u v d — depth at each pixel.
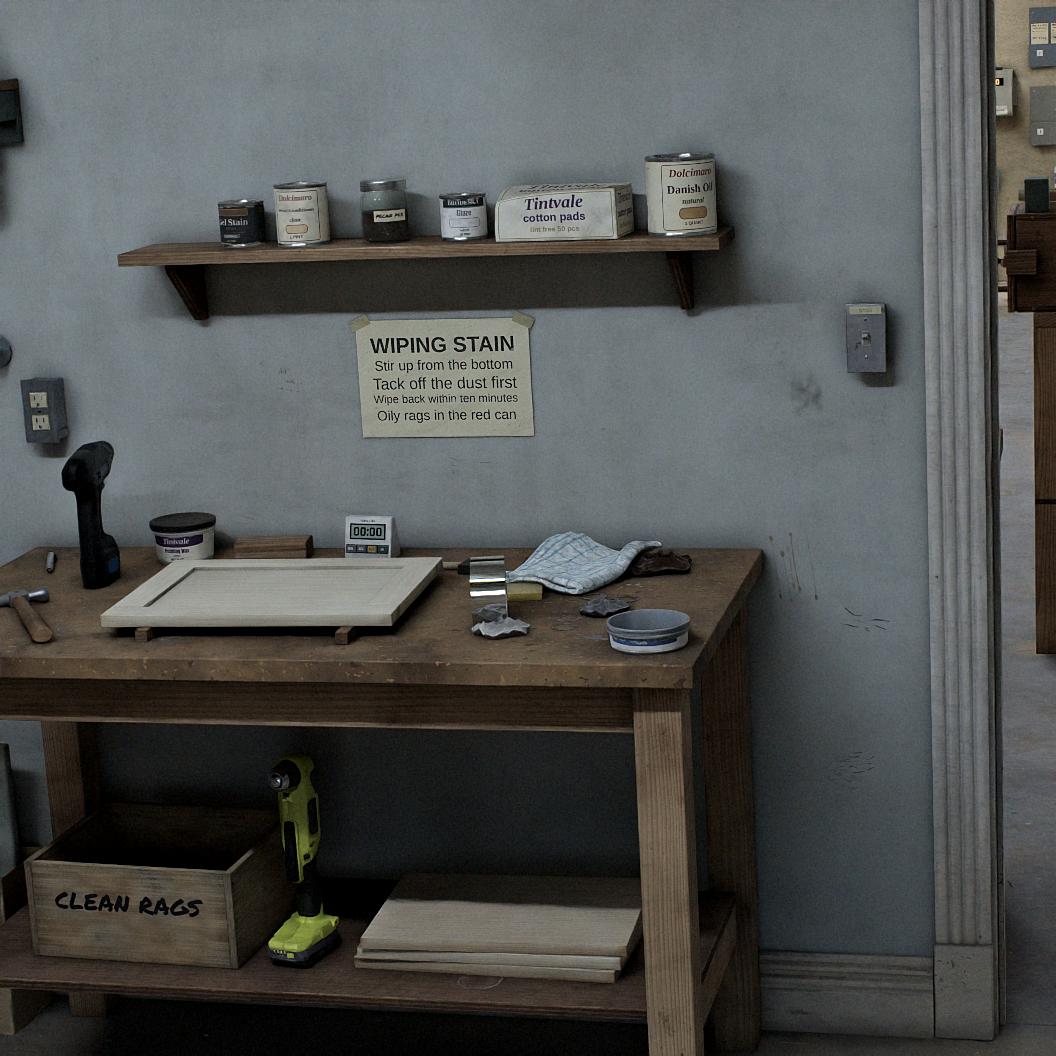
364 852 4.250
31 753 4.362
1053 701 5.859
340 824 4.249
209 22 3.974
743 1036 4.034
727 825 3.955
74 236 4.116
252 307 4.069
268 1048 4.155
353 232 3.998
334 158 3.976
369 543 4.002
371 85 3.934
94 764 4.267
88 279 4.128
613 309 3.924
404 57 3.910
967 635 3.890
